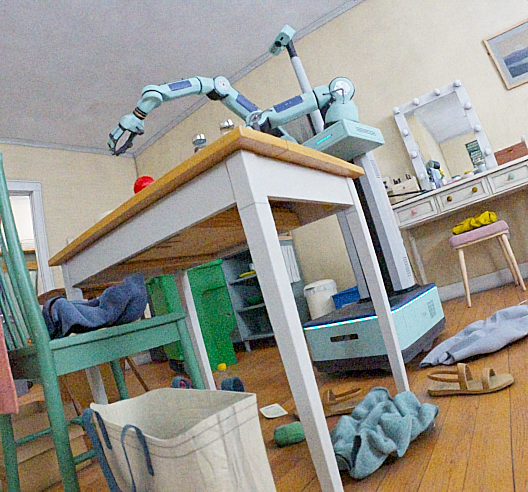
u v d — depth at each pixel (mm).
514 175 1829
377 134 1602
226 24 2750
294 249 3216
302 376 616
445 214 2215
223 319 2610
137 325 830
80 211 3773
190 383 1811
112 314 821
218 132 3739
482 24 2209
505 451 563
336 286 2813
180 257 1310
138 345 829
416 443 725
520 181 1804
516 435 597
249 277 2904
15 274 632
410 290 1591
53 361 635
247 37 2993
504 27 2123
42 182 3474
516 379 836
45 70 2538
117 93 3226
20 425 902
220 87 1586
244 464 429
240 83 3550
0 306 732
